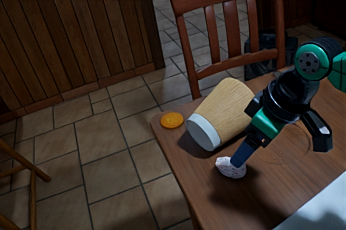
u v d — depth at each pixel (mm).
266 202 444
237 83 523
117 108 1968
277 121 348
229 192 469
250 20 976
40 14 1746
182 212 1292
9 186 1561
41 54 1888
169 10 3254
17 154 1345
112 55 2080
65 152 1711
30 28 1770
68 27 1857
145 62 2207
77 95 2153
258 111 353
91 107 2029
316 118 561
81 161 1634
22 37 1781
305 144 520
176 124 610
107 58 2079
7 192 1531
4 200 1486
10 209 1434
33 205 1257
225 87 529
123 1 1892
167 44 2590
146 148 1637
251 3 951
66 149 1730
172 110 655
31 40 1813
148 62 2218
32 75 1943
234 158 411
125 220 1301
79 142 1762
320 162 483
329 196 411
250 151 381
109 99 2066
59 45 1900
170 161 541
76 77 2072
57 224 1330
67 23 1840
